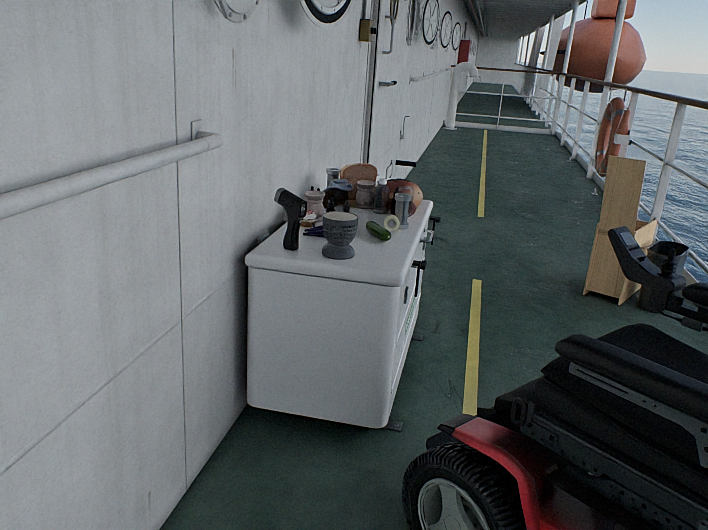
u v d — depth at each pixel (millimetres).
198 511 1676
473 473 1361
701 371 1360
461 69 10388
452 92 10528
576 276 3734
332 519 1680
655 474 1153
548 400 1311
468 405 2272
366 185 2451
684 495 1102
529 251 4160
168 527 1615
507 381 2463
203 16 1476
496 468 1398
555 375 1293
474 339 2806
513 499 1335
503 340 2819
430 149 8306
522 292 3417
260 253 1880
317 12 2047
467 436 1364
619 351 1111
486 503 1334
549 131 10893
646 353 1394
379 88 3769
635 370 1057
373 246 2021
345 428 2086
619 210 3197
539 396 1328
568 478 1248
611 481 1199
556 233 4644
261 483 1799
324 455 1941
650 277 1565
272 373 1986
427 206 2602
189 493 1740
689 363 1385
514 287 3484
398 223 2194
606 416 1229
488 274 3664
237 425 2062
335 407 1977
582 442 1243
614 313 3214
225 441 1976
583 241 4482
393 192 2470
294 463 1895
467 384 2417
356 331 1876
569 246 4336
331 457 1934
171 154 1246
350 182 2586
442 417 2188
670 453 1139
